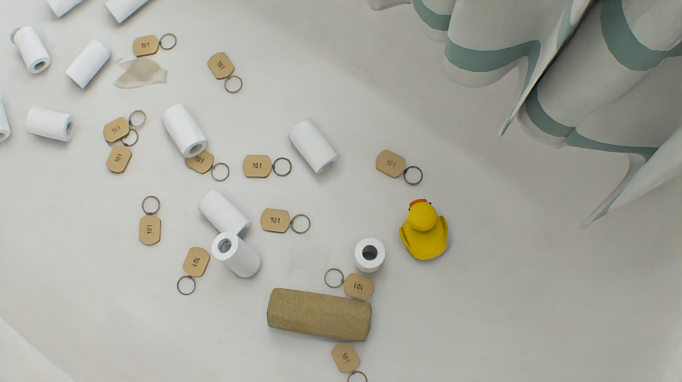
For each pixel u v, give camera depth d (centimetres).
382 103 115.9
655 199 86.0
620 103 71.9
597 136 78.3
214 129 116.1
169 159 115.2
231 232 105.3
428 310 110.2
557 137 84.4
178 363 104.4
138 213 113.4
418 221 106.0
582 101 72.0
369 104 116.1
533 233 111.1
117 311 107.2
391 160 114.3
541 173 106.3
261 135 115.9
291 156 115.2
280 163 115.0
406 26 99.5
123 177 114.6
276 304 104.7
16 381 73.6
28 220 112.2
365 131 115.8
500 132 85.3
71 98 117.2
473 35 79.0
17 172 114.5
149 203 113.8
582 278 103.3
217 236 105.8
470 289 110.7
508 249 111.5
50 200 113.6
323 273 111.6
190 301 110.6
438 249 108.6
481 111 105.7
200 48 118.7
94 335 94.4
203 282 111.3
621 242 96.1
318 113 116.4
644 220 90.0
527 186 110.1
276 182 114.4
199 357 107.8
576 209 104.0
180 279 111.0
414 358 108.7
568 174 101.4
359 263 104.4
